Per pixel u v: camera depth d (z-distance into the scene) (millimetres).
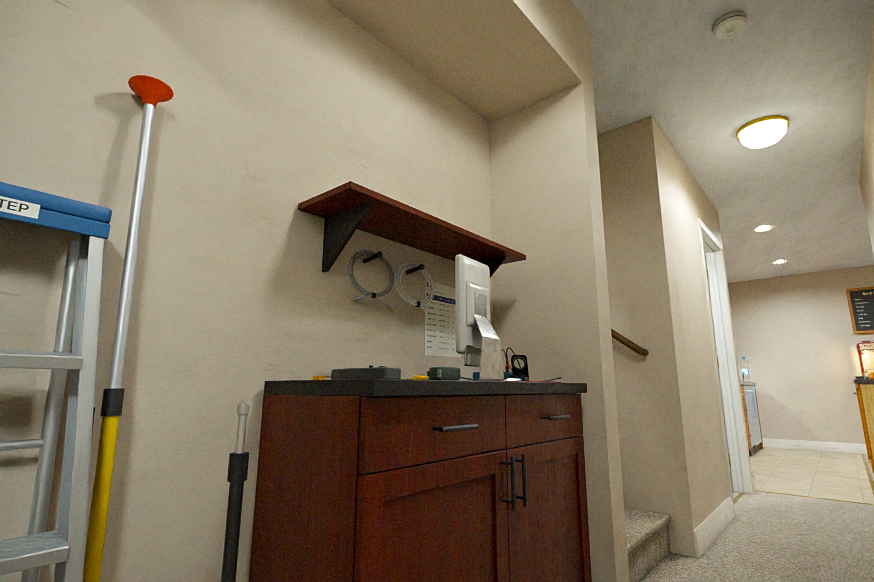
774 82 2530
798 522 2949
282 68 1384
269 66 1351
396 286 1571
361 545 886
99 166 992
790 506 3348
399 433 998
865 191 3448
